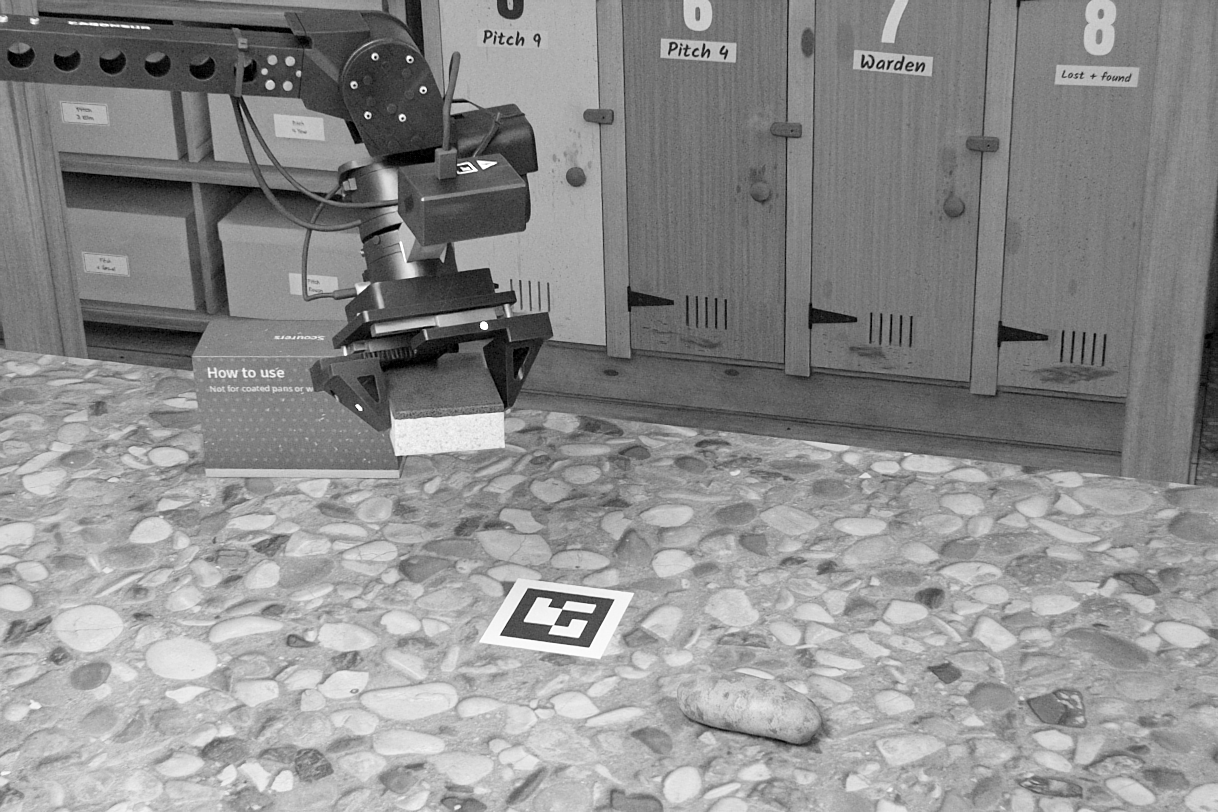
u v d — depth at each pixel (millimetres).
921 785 1459
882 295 3583
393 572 1714
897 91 3426
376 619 1656
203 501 1820
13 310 2672
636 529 1761
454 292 1448
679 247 3646
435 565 1721
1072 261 3469
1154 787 1451
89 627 1657
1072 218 3438
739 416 3787
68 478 1861
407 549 1744
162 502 1821
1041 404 3638
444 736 1523
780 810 1440
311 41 1407
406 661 1605
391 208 1451
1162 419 2322
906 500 1789
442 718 1541
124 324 4047
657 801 1452
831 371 3690
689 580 1691
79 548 1759
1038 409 3644
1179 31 2141
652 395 3834
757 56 3464
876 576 1689
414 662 1604
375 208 1455
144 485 1847
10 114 2551
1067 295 3496
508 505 1800
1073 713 1526
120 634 1647
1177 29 2141
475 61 3601
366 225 1460
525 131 1455
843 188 3521
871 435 3714
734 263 3631
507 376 1463
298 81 1411
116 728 1542
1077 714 1524
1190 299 2256
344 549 1746
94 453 1899
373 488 1831
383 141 1426
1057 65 3339
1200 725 1509
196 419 1949
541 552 1734
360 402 1435
